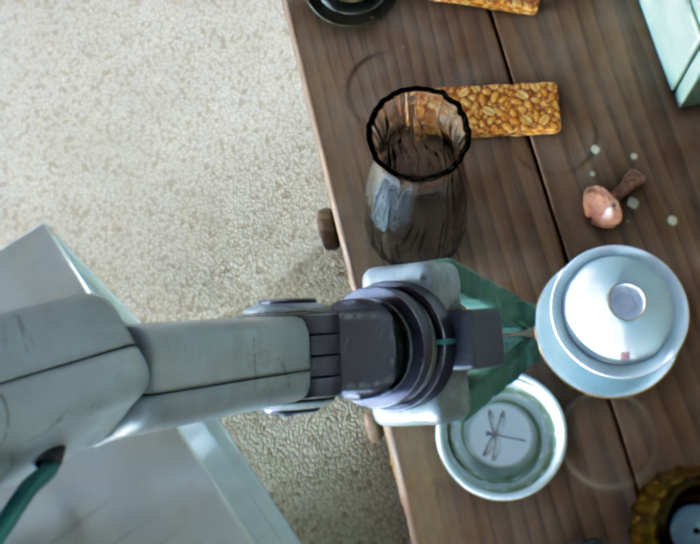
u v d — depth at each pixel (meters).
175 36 1.988
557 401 0.903
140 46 1.983
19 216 1.884
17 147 1.924
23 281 0.960
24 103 1.950
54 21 2.000
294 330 0.503
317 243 1.863
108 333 0.385
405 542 1.710
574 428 0.896
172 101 1.948
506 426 0.889
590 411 0.900
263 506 1.595
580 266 0.868
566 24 1.011
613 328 0.838
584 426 0.897
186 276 1.848
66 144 1.925
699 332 0.920
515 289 0.933
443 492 0.882
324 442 1.759
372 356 0.586
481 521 0.874
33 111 1.945
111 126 1.934
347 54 1.004
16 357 0.357
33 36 1.991
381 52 1.004
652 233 0.947
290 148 1.918
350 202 0.959
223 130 1.930
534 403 0.891
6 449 0.348
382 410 0.629
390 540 1.711
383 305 0.614
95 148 1.922
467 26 1.011
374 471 1.744
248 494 1.590
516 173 0.966
